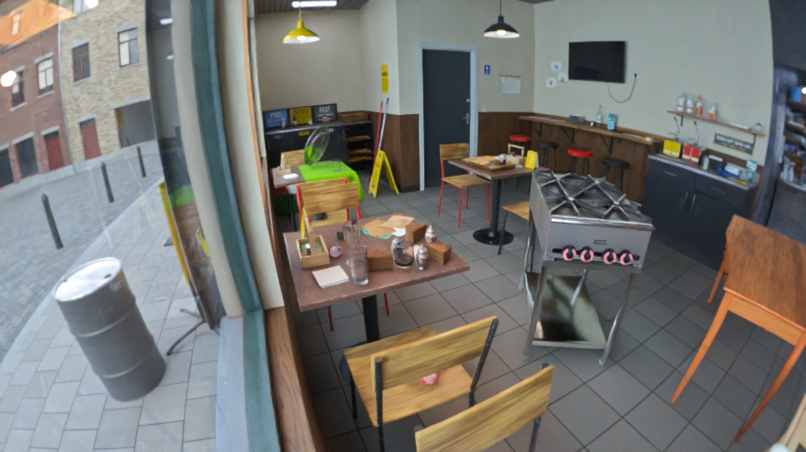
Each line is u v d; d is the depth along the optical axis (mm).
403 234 1675
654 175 2975
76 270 1413
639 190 3656
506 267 2818
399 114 4365
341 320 2243
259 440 599
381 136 4781
